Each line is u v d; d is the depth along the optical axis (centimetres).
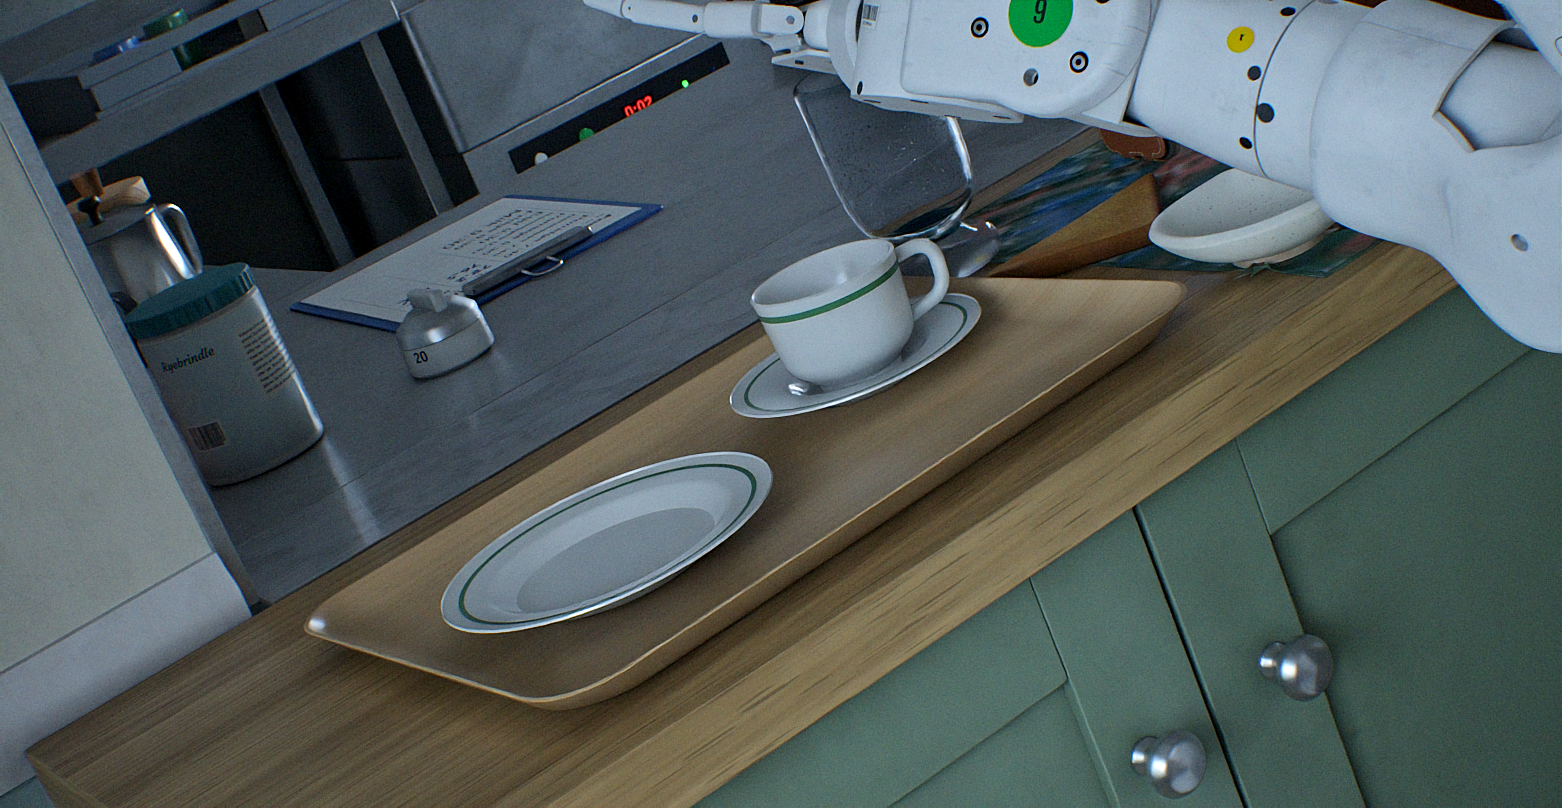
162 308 173.8
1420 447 138.4
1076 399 128.7
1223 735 131.5
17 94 449.7
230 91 424.7
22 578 142.5
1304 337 128.4
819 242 175.8
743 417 145.4
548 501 143.8
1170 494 128.4
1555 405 143.8
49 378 142.5
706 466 134.4
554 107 457.1
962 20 105.1
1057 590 125.1
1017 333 140.6
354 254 512.7
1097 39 101.3
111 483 144.8
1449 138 93.1
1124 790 128.2
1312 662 129.9
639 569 127.5
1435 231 95.6
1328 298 129.0
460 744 117.9
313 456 175.4
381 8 437.6
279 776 122.8
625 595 120.9
